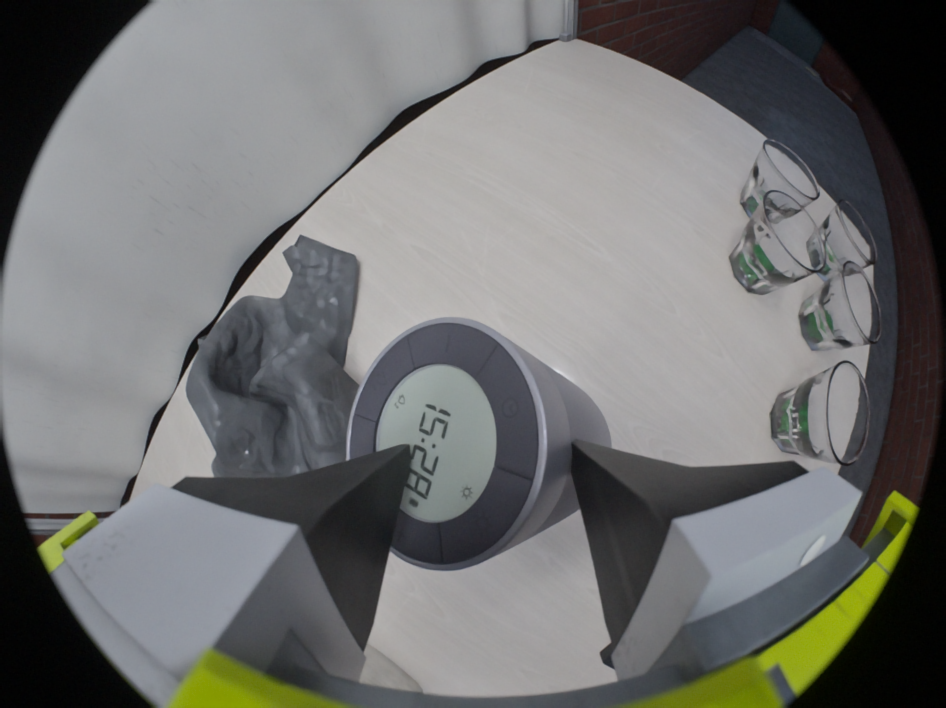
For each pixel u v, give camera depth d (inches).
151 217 7.89
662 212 11.39
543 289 11.24
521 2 11.80
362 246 12.82
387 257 12.48
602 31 21.01
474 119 14.08
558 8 13.49
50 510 5.36
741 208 10.94
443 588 9.15
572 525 9.18
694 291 10.41
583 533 9.05
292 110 9.68
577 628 8.10
